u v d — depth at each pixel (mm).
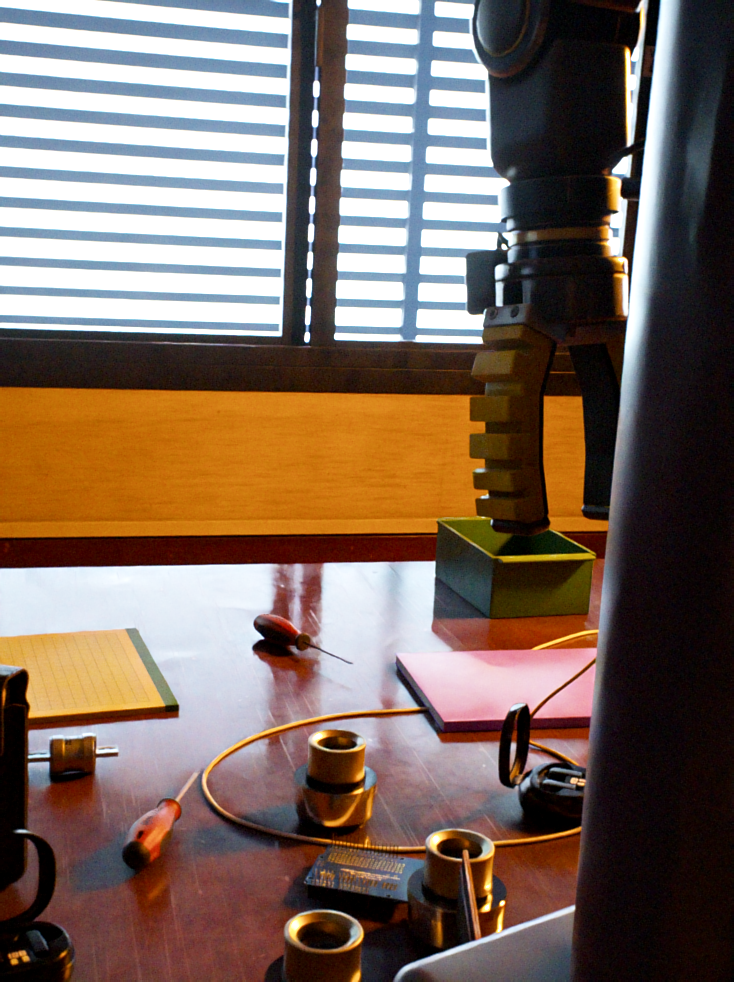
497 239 531
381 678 1213
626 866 326
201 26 3157
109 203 3201
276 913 806
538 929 454
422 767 1025
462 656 1254
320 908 814
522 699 1151
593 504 526
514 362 479
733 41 280
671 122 294
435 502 2379
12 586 1441
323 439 2302
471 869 764
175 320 3297
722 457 296
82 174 3185
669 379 300
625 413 315
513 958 436
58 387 2176
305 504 2322
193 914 801
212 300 3353
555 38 473
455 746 1068
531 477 486
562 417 2400
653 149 301
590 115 480
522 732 1000
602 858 332
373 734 1084
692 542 302
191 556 2282
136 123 3214
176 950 763
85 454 2211
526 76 481
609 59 484
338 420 2301
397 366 2298
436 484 2372
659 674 312
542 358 487
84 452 2210
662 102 297
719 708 308
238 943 773
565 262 480
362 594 1474
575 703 1148
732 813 314
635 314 310
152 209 3247
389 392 2305
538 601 1420
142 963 749
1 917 790
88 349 2167
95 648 1239
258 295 3332
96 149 3200
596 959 337
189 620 1353
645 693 315
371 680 1207
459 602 1462
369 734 1083
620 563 319
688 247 292
